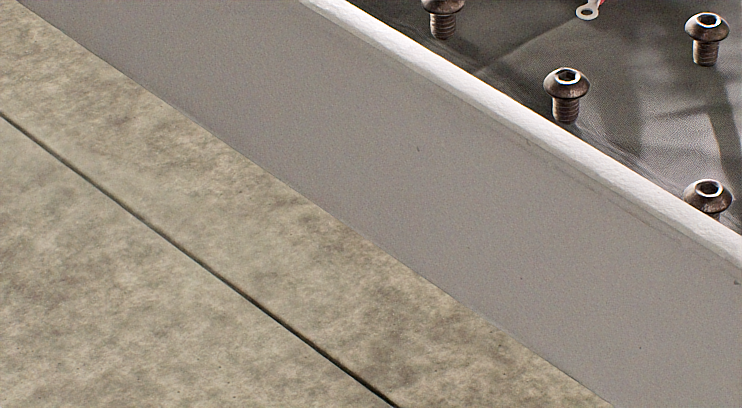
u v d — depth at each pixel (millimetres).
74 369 1659
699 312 414
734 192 498
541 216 438
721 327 411
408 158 465
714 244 396
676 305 418
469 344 1669
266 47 488
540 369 1646
